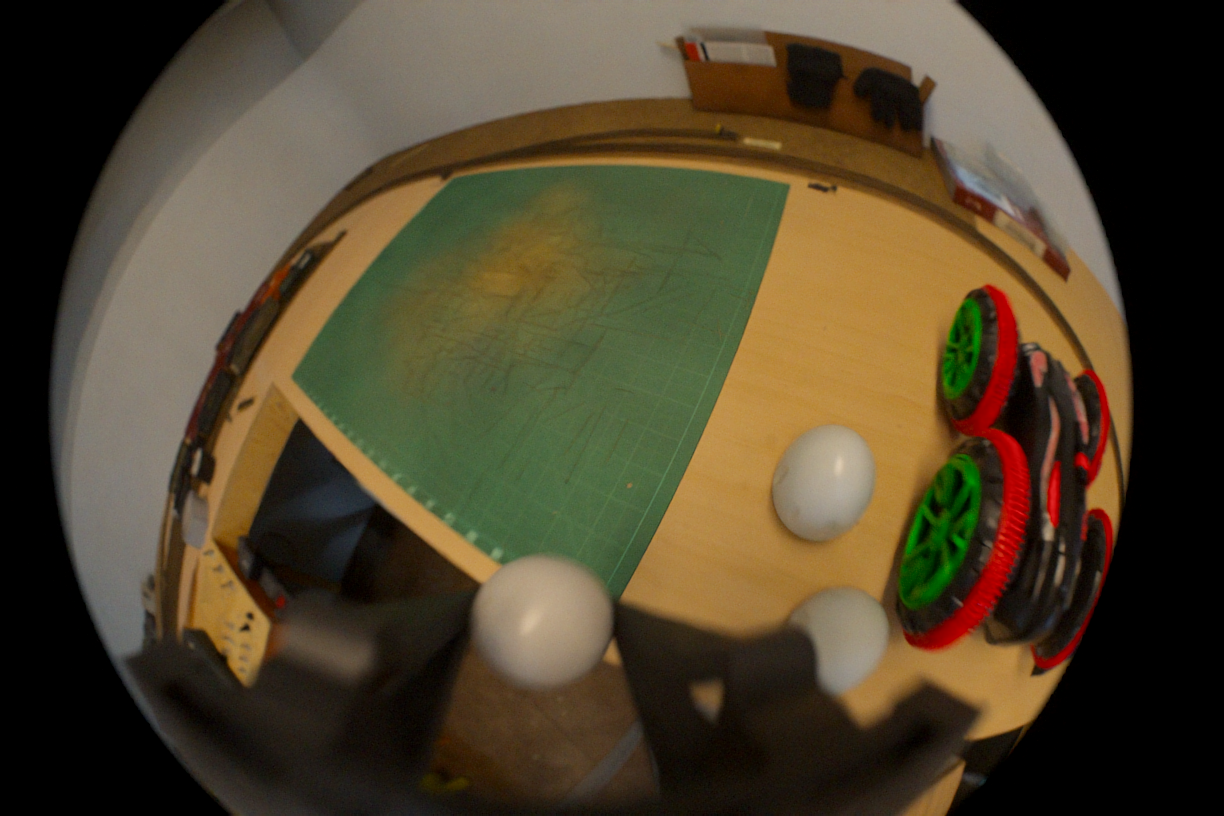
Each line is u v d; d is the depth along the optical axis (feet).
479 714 3.525
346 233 2.317
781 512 0.625
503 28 1.614
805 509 0.553
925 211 0.899
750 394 0.849
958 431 0.558
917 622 0.349
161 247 1.551
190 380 2.406
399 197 2.241
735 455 0.797
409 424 1.115
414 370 1.223
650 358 0.963
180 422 2.337
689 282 1.042
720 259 1.051
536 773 2.970
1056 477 0.236
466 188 1.840
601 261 1.186
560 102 2.155
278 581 1.452
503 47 1.783
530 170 1.698
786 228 1.052
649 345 0.982
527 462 0.942
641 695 0.274
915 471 0.629
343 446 1.195
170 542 1.625
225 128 1.643
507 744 3.249
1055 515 0.207
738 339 0.912
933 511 0.488
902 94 0.782
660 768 0.204
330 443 1.230
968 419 0.503
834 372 0.802
